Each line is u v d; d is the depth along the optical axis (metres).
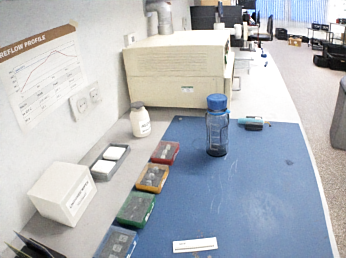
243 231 0.419
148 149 0.708
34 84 0.483
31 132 0.488
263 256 0.359
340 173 1.633
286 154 0.615
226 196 0.510
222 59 0.767
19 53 0.422
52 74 0.540
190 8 1.971
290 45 6.713
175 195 0.530
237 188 0.528
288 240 0.377
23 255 0.320
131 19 0.927
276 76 1.220
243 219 0.446
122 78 0.913
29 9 0.421
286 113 0.831
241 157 0.629
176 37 0.969
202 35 0.973
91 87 0.702
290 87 3.415
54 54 0.536
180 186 0.555
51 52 0.524
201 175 0.582
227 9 1.882
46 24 0.486
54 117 0.566
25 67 0.447
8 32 0.381
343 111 1.726
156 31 1.218
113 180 0.594
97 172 0.607
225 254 0.378
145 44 0.870
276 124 0.764
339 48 4.276
